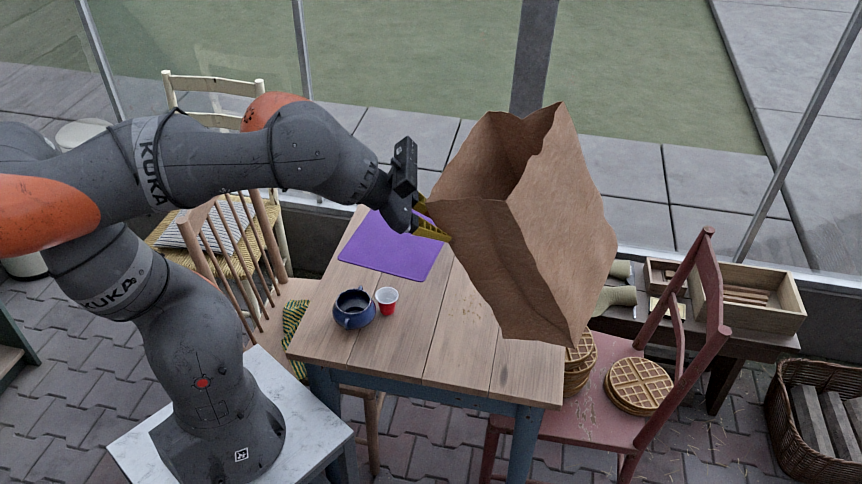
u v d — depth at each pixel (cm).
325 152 83.2
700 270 148.8
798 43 466.9
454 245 102.2
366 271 160.8
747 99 404.8
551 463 201.1
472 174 107.8
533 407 138.4
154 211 84.9
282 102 85.2
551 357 140.4
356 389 167.7
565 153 101.6
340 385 168.6
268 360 153.0
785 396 194.4
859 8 158.9
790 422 192.0
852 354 231.7
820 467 187.8
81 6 207.8
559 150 99.1
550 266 98.8
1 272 263.7
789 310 191.7
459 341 143.5
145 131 80.6
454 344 142.8
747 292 201.8
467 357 140.0
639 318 194.1
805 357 236.5
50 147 85.7
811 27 491.7
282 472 130.7
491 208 91.5
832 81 171.4
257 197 175.6
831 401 209.1
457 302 153.0
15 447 202.0
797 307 186.8
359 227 174.1
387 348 141.5
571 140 103.0
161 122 81.3
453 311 150.7
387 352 140.7
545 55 175.2
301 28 195.7
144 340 107.4
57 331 240.3
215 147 80.3
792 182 326.0
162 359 103.0
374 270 161.2
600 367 174.9
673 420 214.6
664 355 231.0
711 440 208.8
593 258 110.5
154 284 96.7
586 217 108.4
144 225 271.1
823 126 371.5
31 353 221.8
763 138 366.0
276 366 151.7
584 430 159.4
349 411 214.6
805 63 439.9
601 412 163.6
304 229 251.1
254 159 80.4
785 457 196.9
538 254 95.1
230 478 126.3
